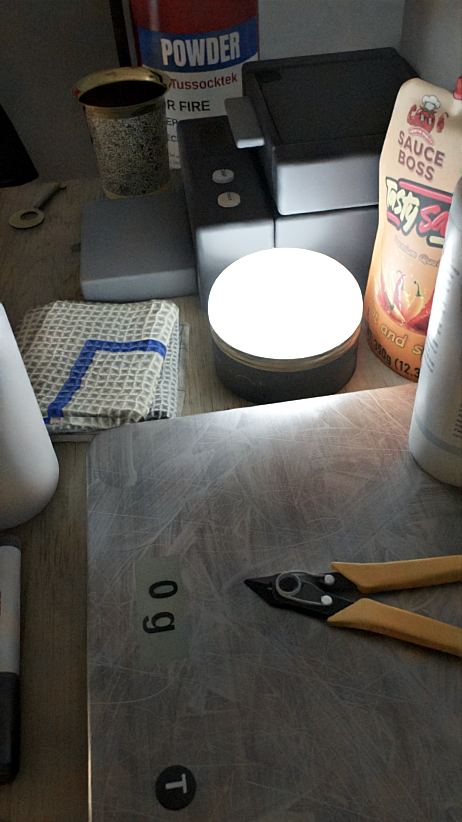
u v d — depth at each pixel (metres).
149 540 0.399
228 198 0.539
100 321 0.545
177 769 0.312
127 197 0.665
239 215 0.529
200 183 0.565
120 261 0.592
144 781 0.312
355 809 0.300
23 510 0.432
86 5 0.884
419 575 0.364
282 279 0.484
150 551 0.394
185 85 0.803
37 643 0.392
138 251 0.601
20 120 0.972
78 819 0.330
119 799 0.308
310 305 0.469
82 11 0.888
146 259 0.592
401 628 0.345
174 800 0.304
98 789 0.311
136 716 0.332
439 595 0.367
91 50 0.922
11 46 0.906
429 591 0.369
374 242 0.548
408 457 0.431
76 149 1.011
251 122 0.553
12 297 0.616
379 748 0.317
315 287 0.479
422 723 0.323
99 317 0.549
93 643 0.358
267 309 0.469
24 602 0.410
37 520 0.450
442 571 0.364
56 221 0.699
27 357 0.522
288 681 0.340
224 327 0.481
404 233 0.460
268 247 0.538
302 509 0.409
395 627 0.345
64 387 0.496
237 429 0.454
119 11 0.793
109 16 0.896
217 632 0.359
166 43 0.776
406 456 0.432
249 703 0.333
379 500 0.410
